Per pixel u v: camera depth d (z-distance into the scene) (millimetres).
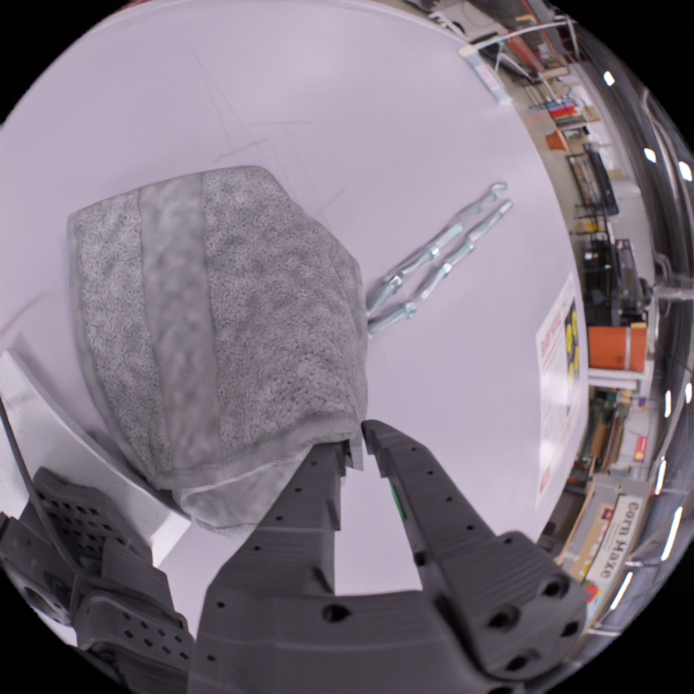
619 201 5763
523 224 410
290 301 135
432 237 265
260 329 132
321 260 151
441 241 258
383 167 230
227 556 164
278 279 145
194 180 133
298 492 67
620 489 2667
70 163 95
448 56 329
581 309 721
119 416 128
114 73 89
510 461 401
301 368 103
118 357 127
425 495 61
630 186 5364
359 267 204
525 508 506
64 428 99
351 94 208
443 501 58
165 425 127
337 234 207
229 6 118
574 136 7144
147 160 128
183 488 111
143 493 124
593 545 2329
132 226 122
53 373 106
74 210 106
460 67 348
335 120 201
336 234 206
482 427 331
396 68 244
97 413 123
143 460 134
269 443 92
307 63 180
